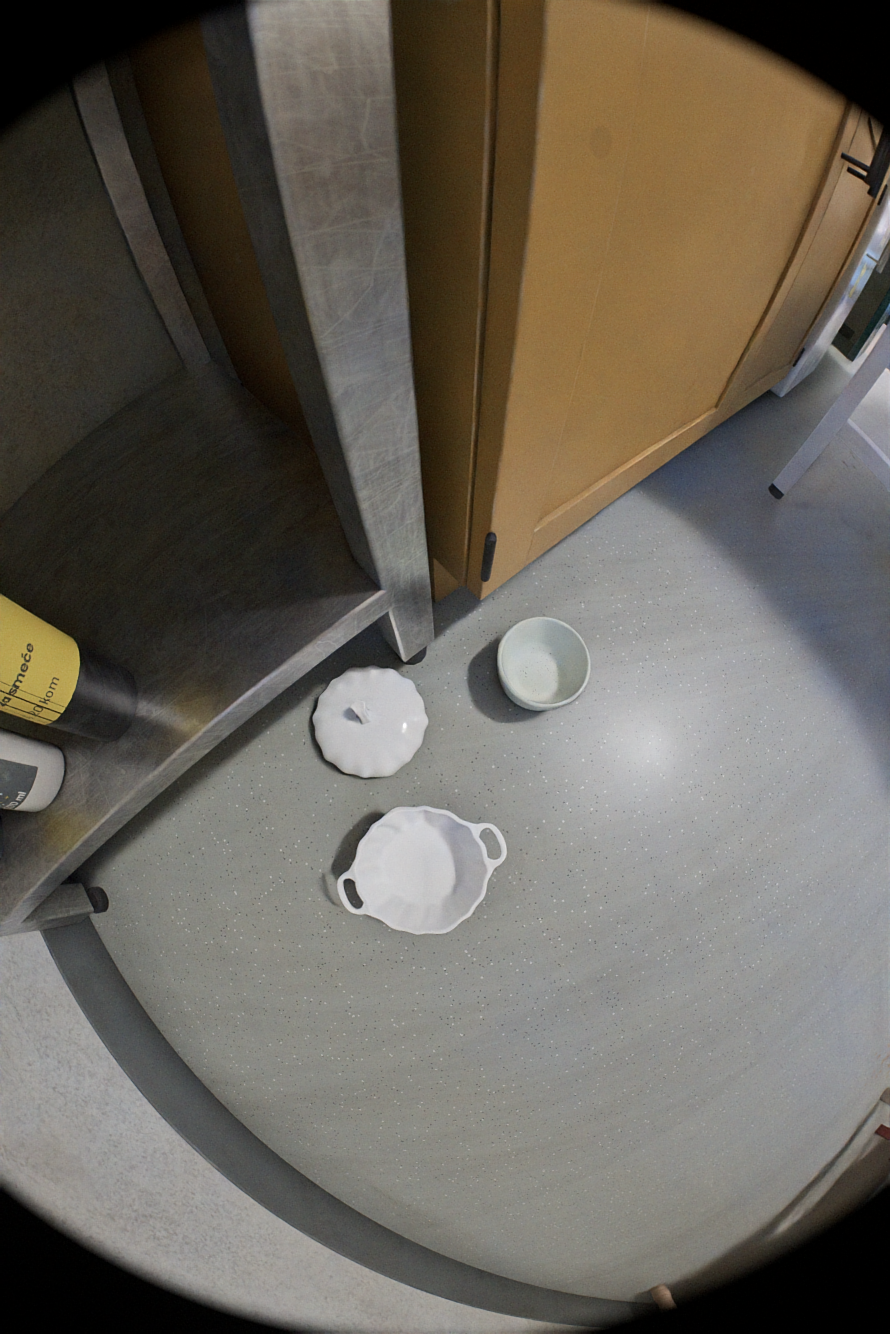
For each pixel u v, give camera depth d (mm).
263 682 245
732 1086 228
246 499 300
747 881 338
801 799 366
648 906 340
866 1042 193
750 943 309
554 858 364
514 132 51
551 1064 277
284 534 285
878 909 289
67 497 327
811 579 481
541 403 176
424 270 128
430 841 366
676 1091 241
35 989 173
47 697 158
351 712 385
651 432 322
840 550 507
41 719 162
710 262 143
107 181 111
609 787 388
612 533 500
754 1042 252
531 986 315
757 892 332
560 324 134
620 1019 293
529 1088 265
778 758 388
